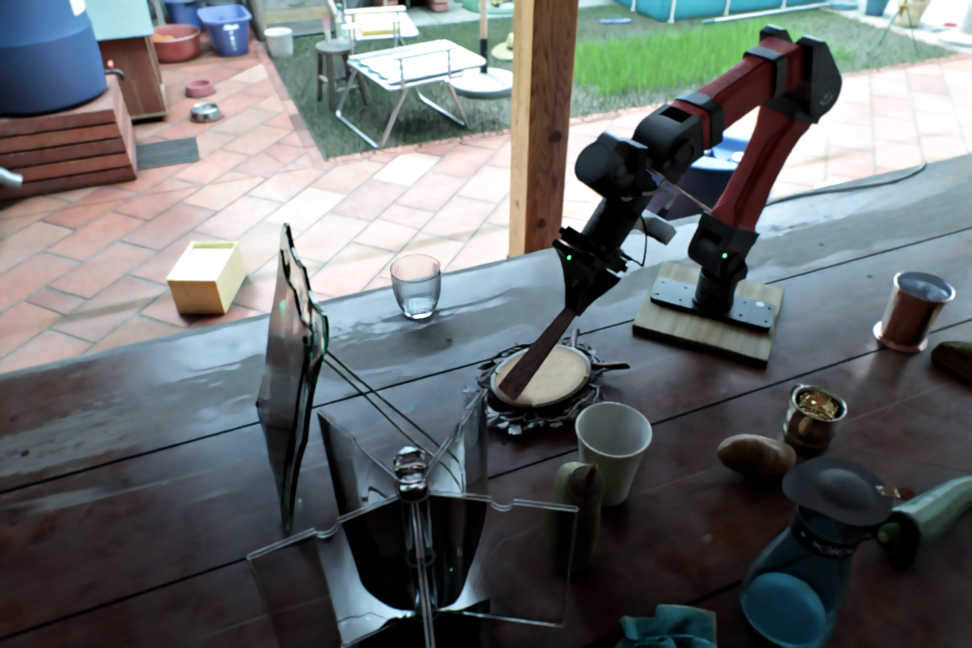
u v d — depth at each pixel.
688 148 0.868
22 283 2.640
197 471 0.906
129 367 1.067
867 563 0.798
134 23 3.592
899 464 0.913
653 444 0.941
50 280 2.656
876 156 3.538
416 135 3.757
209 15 4.958
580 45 5.060
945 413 0.987
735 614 0.749
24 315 2.479
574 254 0.927
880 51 4.889
